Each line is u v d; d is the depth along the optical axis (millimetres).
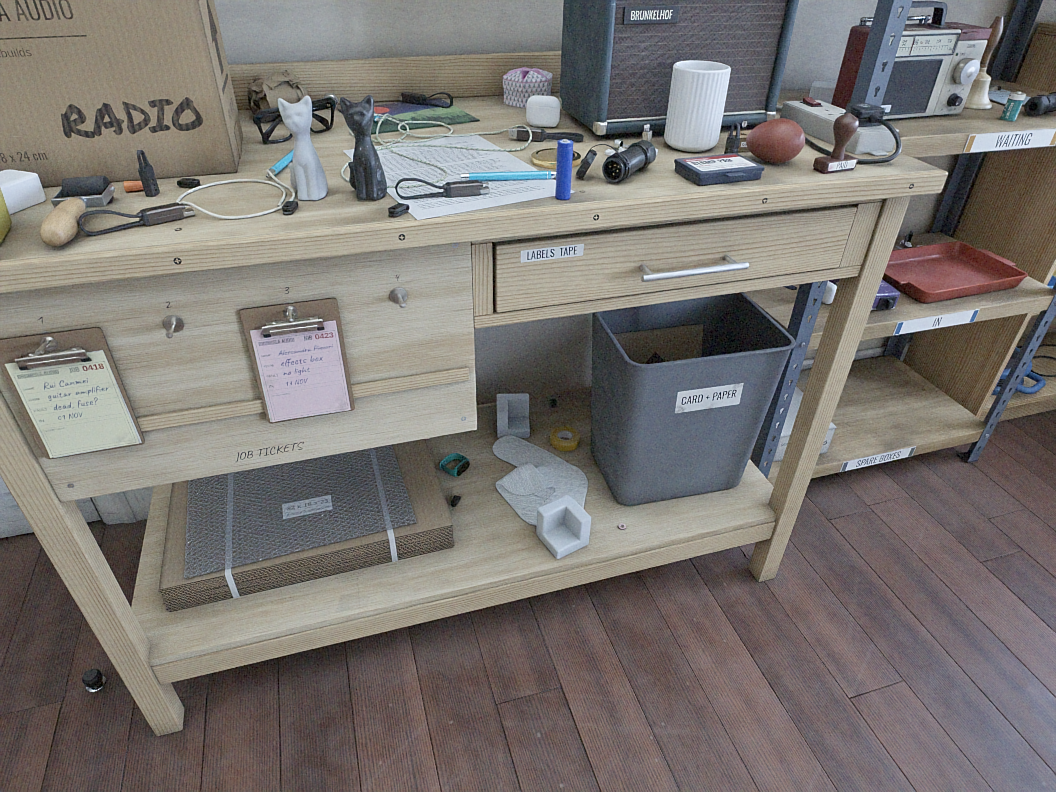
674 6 956
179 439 874
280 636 1151
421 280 846
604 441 1399
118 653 1050
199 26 790
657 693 1276
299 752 1177
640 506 1392
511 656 1335
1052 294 1533
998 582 1497
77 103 800
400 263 825
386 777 1146
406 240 772
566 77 1103
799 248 987
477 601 1246
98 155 837
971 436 1757
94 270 692
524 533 1328
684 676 1305
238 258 728
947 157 1713
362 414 935
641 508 1388
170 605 1159
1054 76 1533
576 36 1038
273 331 810
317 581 1227
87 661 1309
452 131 1063
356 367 890
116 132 828
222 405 859
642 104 1028
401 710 1242
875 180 917
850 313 1092
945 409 1830
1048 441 1901
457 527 1338
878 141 1005
